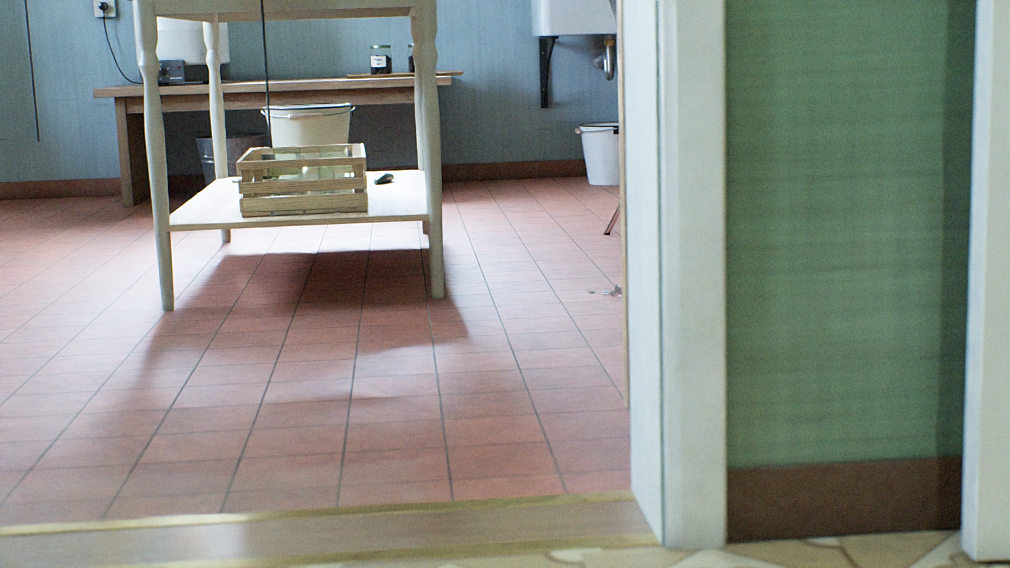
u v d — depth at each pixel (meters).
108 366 2.556
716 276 1.493
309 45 5.601
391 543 1.600
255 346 2.686
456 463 1.896
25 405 2.290
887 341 1.541
